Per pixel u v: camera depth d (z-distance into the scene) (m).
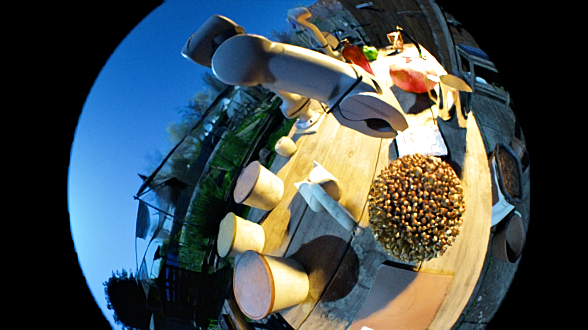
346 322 0.161
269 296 0.167
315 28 0.280
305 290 0.239
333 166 0.354
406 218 0.102
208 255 2.656
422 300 0.093
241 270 0.245
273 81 0.112
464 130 0.111
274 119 3.089
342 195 0.301
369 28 0.604
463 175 0.114
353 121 0.149
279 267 0.228
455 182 0.072
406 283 0.130
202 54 0.067
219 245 0.379
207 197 2.431
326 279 0.237
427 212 0.087
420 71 0.147
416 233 0.095
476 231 0.067
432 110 0.186
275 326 0.720
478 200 0.077
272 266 0.217
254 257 0.233
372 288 0.164
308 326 0.197
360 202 0.264
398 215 0.114
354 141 0.337
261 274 0.202
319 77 0.106
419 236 0.094
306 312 0.221
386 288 0.148
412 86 0.204
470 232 0.079
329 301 0.207
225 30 0.053
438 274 0.098
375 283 0.165
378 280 0.165
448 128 0.149
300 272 0.259
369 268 0.195
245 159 3.204
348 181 0.304
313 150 0.439
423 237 0.086
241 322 0.554
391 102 0.111
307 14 0.193
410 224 0.101
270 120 3.135
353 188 0.288
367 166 0.284
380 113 0.124
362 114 0.134
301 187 0.295
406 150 0.200
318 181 0.261
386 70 0.346
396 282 0.142
